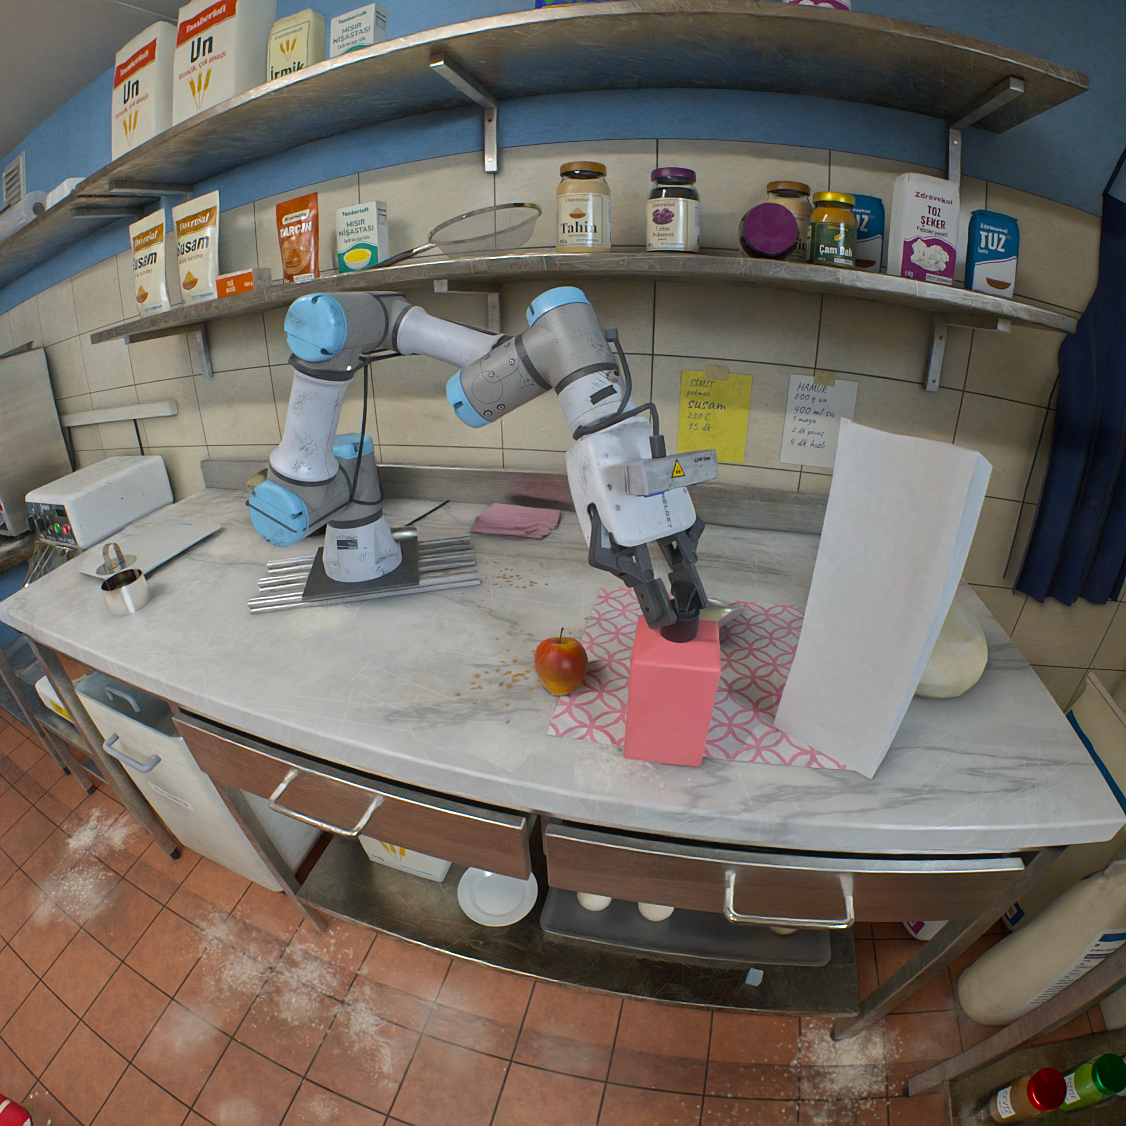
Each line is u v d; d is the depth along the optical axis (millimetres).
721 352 894
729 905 488
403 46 518
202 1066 671
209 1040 729
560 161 792
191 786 841
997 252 573
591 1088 754
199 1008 790
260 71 658
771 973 809
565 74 647
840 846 429
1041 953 611
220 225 957
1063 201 586
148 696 1052
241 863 995
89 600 745
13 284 1157
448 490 1124
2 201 1005
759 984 792
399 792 566
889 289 553
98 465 1215
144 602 734
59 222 813
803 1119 647
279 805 590
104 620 691
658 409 969
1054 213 603
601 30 502
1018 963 654
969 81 442
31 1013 610
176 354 1143
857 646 437
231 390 1156
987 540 914
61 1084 502
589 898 946
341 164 855
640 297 881
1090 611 905
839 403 880
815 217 635
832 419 897
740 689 591
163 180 816
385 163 843
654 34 506
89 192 717
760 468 974
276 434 1185
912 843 410
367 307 529
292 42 598
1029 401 773
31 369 1140
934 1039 733
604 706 570
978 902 452
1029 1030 427
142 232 847
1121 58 395
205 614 722
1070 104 489
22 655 1527
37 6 409
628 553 442
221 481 1269
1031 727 489
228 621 707
